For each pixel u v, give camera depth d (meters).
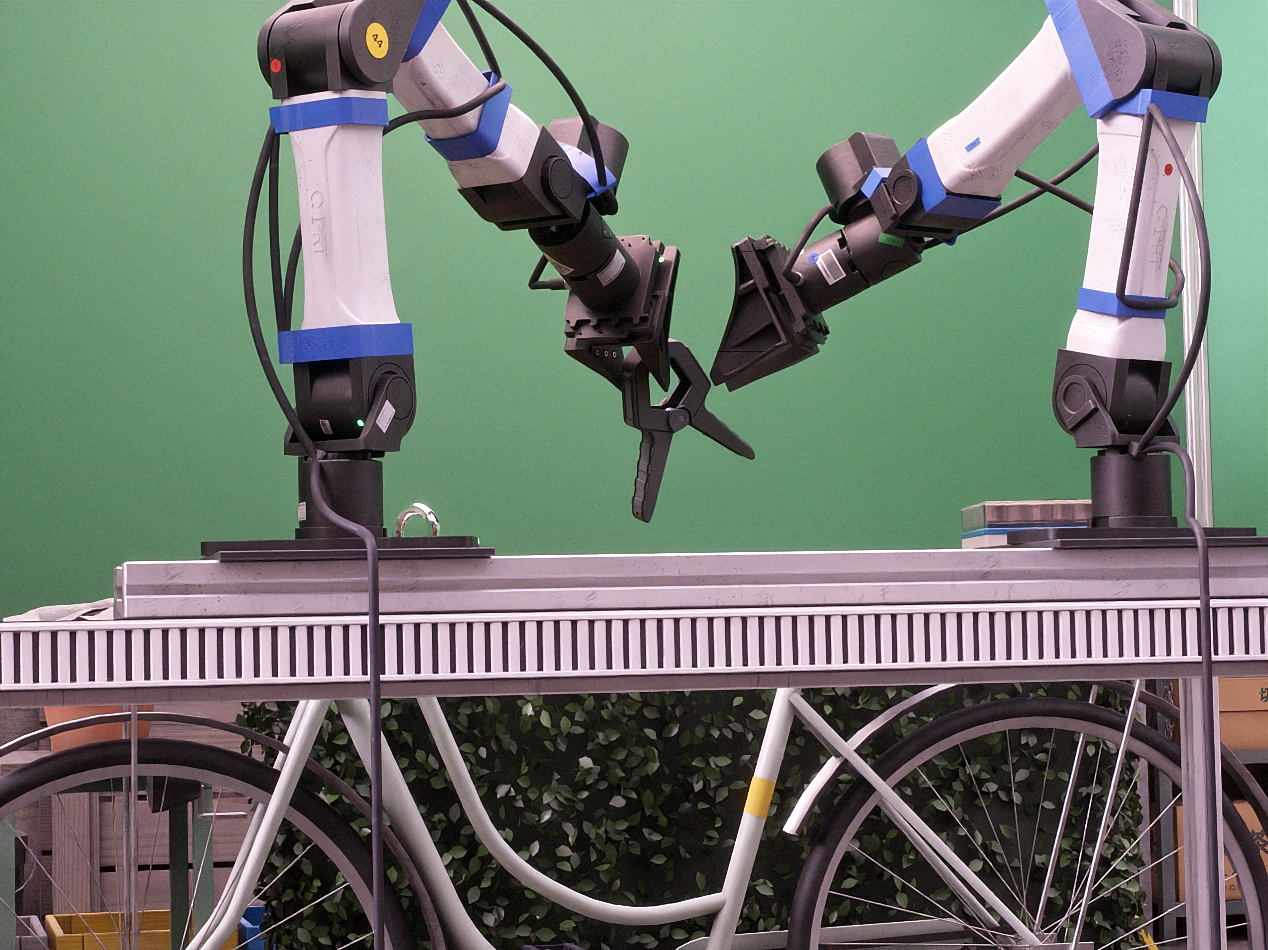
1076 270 3.226
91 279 2.995
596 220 2.462
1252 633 2.235
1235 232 3.161
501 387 3.080
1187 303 3.236
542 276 3.096
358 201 2.213
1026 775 4.266
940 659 2.181
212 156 3.029
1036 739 4.276
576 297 2.551
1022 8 3.230
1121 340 2.331
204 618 2.097
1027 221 3.217
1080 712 3.725
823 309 2.584
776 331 2.566
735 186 3.148
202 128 3.028
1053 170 3.227
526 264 3.093
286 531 3.023
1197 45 2.335
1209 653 2.195
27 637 2.039
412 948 3.516
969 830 4.256
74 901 6.252
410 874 3.517
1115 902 4.303
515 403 3.082
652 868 4.143
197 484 3.006
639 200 3.124
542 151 2.396
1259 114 3.101
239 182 3.033
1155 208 2.330
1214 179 3.213
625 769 4.142
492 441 3.075
